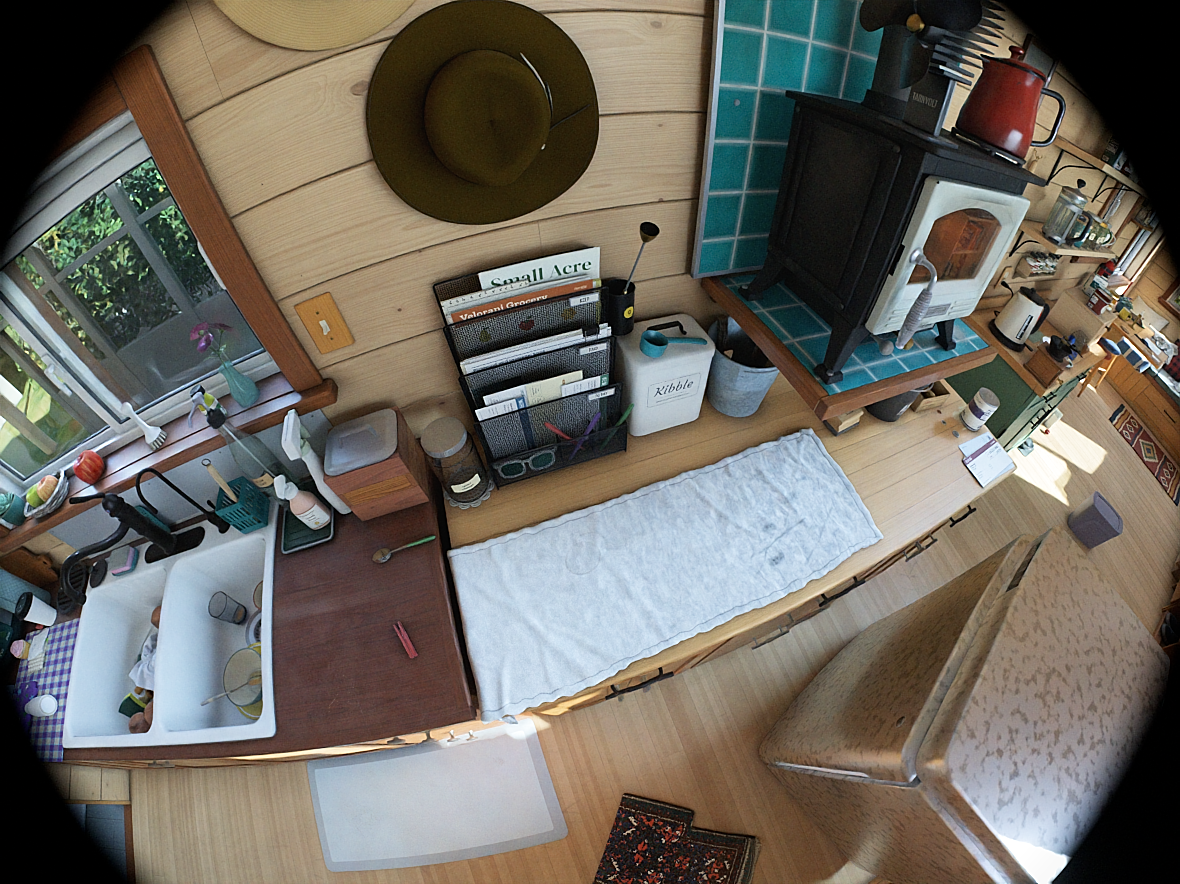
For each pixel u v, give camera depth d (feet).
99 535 2.382
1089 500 4.599
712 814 3.664
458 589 2.492
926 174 1.125
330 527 2.643
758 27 1.318
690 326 2.763
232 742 1.761
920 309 1.442
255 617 2.868
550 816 3.741
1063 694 1.412
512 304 2.198
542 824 3.686
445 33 1.154
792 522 2.637
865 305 1.689
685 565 2.525
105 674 2.114
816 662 4.569
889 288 1.541
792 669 4.559
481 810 3.777
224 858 2.991
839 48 1.417
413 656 2.137
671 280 2.684
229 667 2.403
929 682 1.984
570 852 3.508
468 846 3.514
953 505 2.612
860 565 2.434
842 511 2.652
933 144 0.965
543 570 2.553
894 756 1.766
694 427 3.170
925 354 2.173
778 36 1.361
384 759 4.087
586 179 1.962
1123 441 6.054
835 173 1.516
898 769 1.692
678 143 1.905
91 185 1.028
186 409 2.312
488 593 2.473
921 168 1.100
